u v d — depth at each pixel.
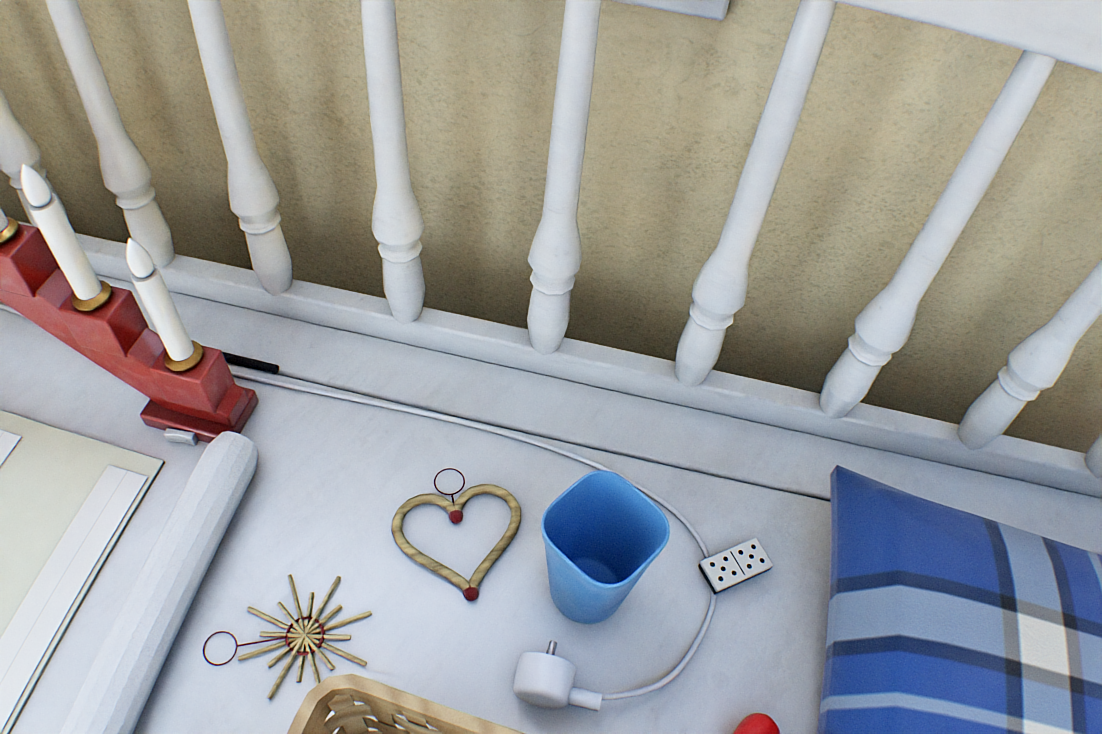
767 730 0.403
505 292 0.748
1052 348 0.453
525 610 0.468
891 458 0.569
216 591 0.459
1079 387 0.658
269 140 0.661
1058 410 0.688
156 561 0.429
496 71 0.558
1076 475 0.544
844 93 0.504
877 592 0.404
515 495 0.524
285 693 0.421
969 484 0.557
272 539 0.486
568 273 0.504
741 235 0.449
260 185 0.515
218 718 0.407
